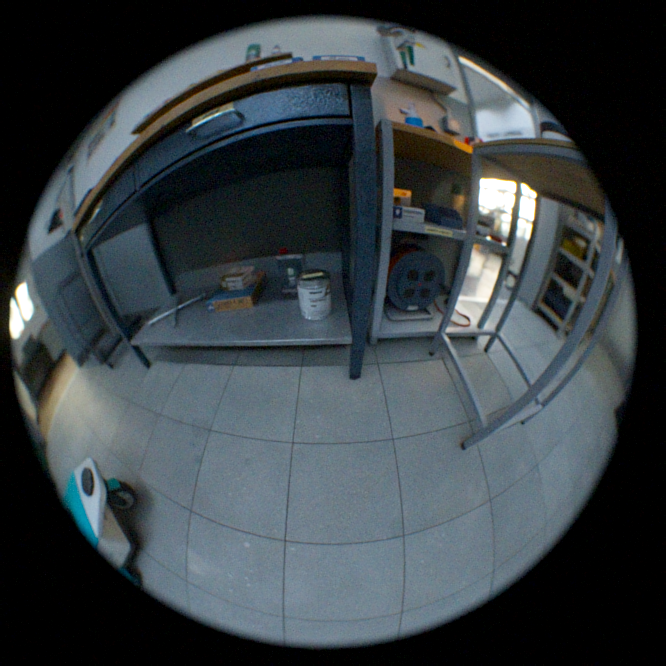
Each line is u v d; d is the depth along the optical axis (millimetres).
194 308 724
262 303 694
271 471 400
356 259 362
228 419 523
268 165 435
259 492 348
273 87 108
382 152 312
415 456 402
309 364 706
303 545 233
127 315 1067
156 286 923
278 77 83
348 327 550
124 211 231
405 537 222
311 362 713
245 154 280
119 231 374
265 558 189
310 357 734
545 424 291
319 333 536
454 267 842
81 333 477
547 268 655
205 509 274
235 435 482
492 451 334
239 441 466
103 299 387
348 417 528
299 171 589
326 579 145
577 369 138
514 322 819
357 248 345
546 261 636
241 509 300
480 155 196
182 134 140
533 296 876
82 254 317
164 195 333
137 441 378
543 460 191
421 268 629
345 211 661
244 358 743
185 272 882
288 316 612
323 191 653
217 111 126
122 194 177
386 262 529
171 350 798
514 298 460
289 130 197
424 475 352
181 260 828
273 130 187
